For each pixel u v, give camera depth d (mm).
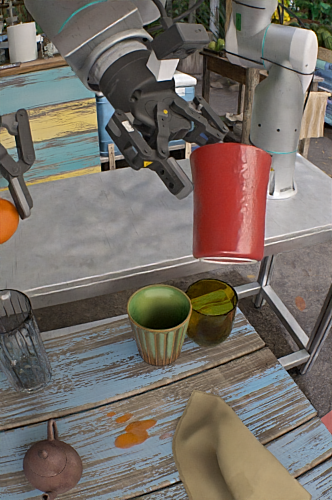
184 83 2018
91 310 1605
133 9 345
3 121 344
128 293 1687
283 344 1444
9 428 462
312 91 2146
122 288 752
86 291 727
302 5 4651
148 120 375
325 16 6100
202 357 563
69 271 720
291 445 436
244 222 331
